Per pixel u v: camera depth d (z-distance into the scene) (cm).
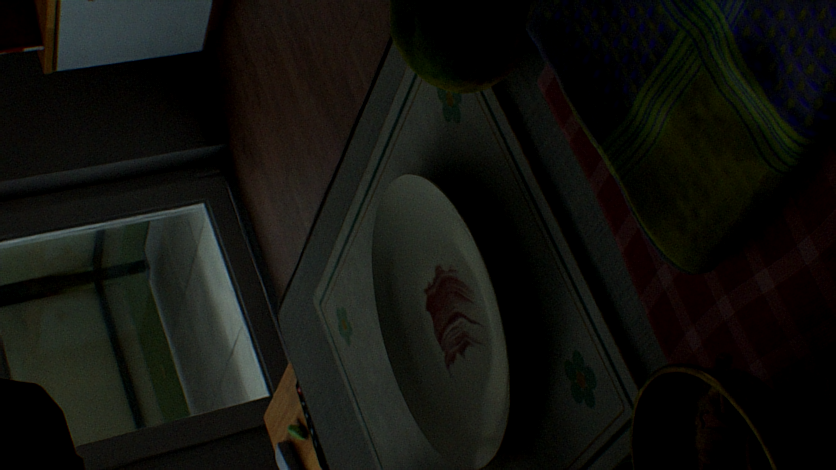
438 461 90.7
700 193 54.7
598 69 60.2
